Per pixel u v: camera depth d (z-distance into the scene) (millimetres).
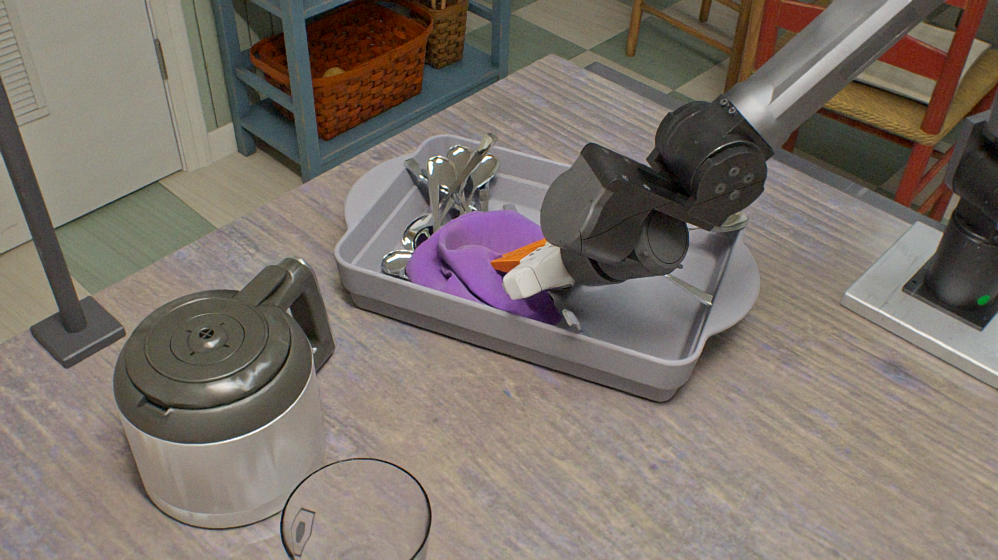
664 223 745
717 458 812
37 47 1938
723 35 2943
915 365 897
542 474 794
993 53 1981
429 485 783
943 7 3125
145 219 2219
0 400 833
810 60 680
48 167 2083
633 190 689
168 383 678
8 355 872
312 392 737
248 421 682
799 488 792
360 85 2248
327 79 2151
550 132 1160
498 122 1173
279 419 698
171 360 693
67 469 783
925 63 1687
